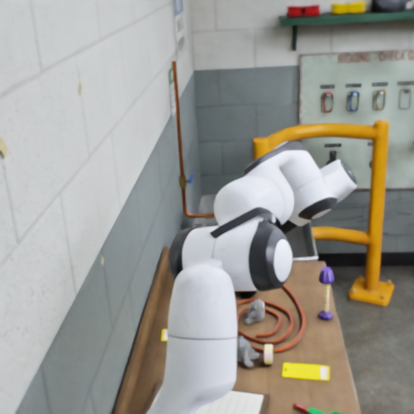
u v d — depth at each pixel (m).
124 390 1.534
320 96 3.622
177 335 0.935
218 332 0.925
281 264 0.980
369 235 3.545
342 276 3.929
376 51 3.498
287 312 1.935
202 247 1.022
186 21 3.292
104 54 1.487
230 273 0.995
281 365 1.701
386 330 3.343
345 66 3.544
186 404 0.915
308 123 3.689
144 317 1.846
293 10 3.330
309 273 2.180
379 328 3.365
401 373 2.998
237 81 3.655
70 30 1.217
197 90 3.696
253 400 1.556
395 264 4.010
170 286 2.155
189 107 3.336
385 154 3.341
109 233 1.504
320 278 1.857
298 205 1.340
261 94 3.671
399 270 3.956
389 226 3.918
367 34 3.489
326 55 3.530
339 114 3.652
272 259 0.968
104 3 1.499
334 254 4.021
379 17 3.223
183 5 3.170
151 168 2.101
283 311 1.958
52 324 1.071
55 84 1.118
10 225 0.901
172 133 2.648
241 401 1.555
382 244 3.968
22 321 0.937
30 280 0.974
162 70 2.407
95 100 1.394
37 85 1.025
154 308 1.962
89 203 1.322
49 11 1.096
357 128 3.351
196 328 0.921
